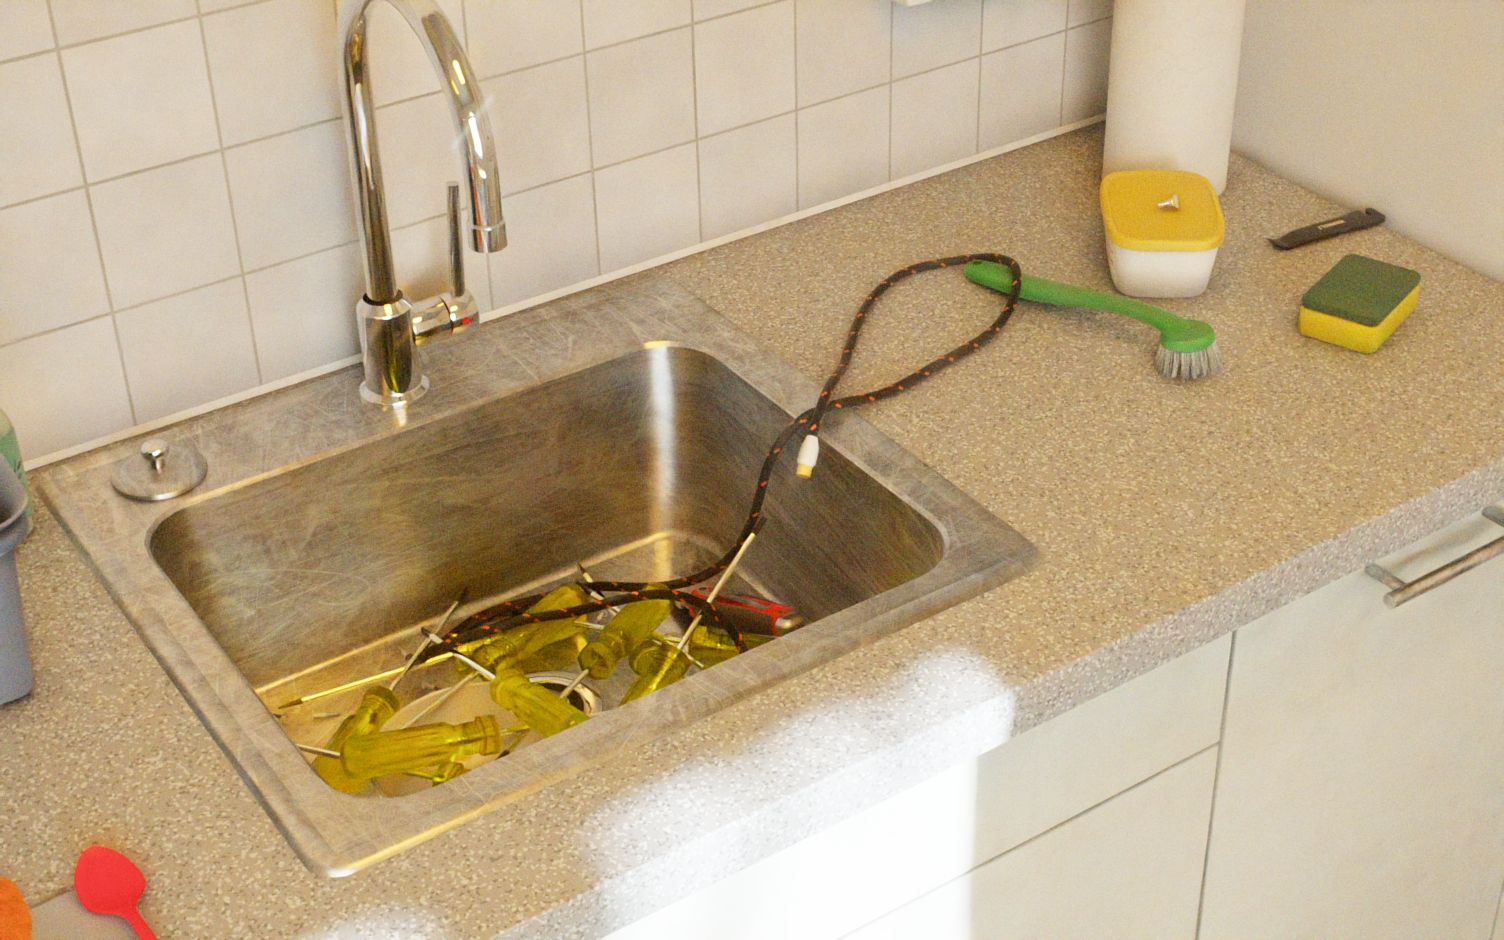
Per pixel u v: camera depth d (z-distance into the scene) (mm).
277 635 1636
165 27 1502
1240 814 1669
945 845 1466
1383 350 1708
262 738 1332
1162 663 1446
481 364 1704
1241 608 1470
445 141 1671
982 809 1472
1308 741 1678
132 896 1212
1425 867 1886
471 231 1412
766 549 1726
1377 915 1875
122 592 1457
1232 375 1679
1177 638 1443
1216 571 1467
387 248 1597
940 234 1882
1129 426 1620
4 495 1320
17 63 1455
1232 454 1587
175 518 1547
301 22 1559
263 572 1608
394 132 1642
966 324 1751
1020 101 2003
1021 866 1530
